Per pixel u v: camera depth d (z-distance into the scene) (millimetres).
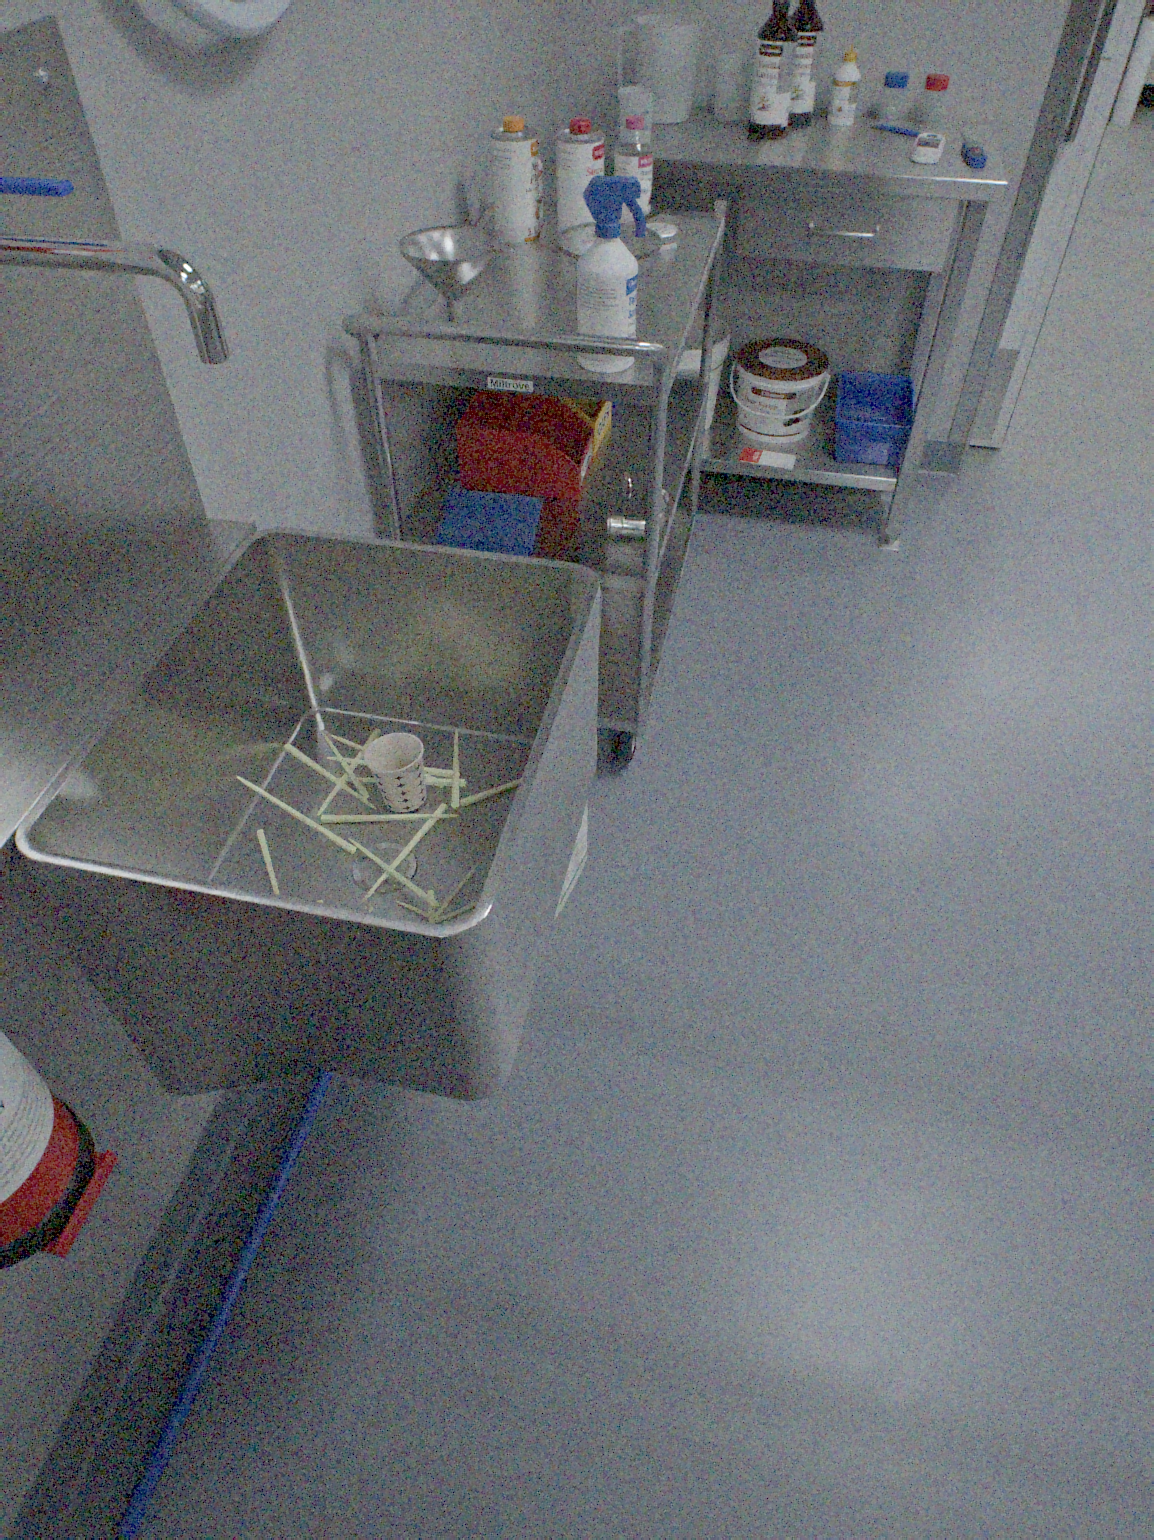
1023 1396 1300
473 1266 1416
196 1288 1395
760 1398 1301
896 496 2545
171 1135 1358
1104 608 2476
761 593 2519
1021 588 2534
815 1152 1529
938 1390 1306
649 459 1533
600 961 1768
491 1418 1286
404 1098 1591
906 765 2101
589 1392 1307
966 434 2821
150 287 1034
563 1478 1241
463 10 1762
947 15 2167
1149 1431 1271
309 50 1269
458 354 1536
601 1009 1702
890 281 2583
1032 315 2723
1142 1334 1350
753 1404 1296
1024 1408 1291
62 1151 836
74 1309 1185
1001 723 2189
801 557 2628
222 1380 1315
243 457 1272
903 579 2560
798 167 2046
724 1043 1657
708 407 2633
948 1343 1345
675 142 2169
